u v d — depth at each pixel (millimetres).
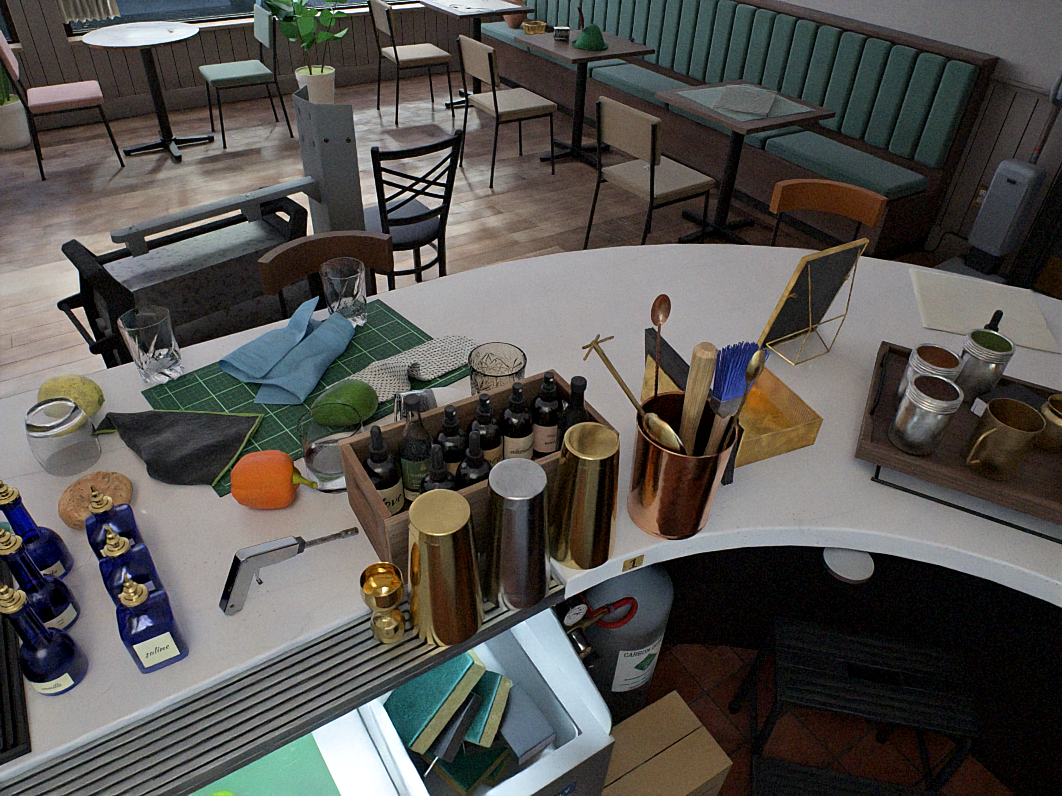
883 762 1769
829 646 1503
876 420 1052
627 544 928
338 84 6177
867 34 3819
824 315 1315
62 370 2909
